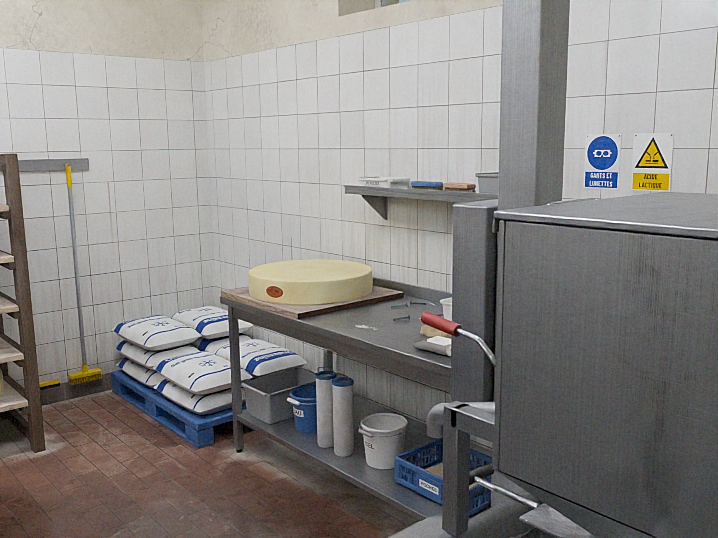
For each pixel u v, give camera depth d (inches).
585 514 40.18
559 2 55.16
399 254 144.45
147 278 192.04
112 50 178.18
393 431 120.27
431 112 132.94
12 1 162.09
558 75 56.28
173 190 193.69
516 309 41.53
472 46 123.69
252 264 188.37
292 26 162.20
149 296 193.08
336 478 137.68
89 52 174.60
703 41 94.32
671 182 99.96
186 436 155.39
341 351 117.79
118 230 185.10
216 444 153.91
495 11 119.10
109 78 178.58
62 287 177.61
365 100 146.48
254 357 165.32
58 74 170.56
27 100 166.82
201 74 194.70
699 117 95.94
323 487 134.15
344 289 131.71
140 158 186.48
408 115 137.61
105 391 187.84
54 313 177.15
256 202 183.08
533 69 55.06
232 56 183.13
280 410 143.24
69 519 123.79
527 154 56.46
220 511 125.86
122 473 140.87
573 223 37.65
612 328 36.93
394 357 105.58
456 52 126.58
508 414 42.98
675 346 34.46
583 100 108.77
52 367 178.53
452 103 128.76
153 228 191.33
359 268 141.73
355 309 131.14
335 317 125.34
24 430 155.96
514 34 55.98
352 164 152.16
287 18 163.26
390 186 134.38
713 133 94.81
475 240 60.13
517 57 56.04
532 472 42.14
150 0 182.84
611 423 37.67
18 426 159.61
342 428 126.24
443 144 131.65
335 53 151.88
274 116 172.11
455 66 127.16
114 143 181.50
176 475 139.74
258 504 128.14
